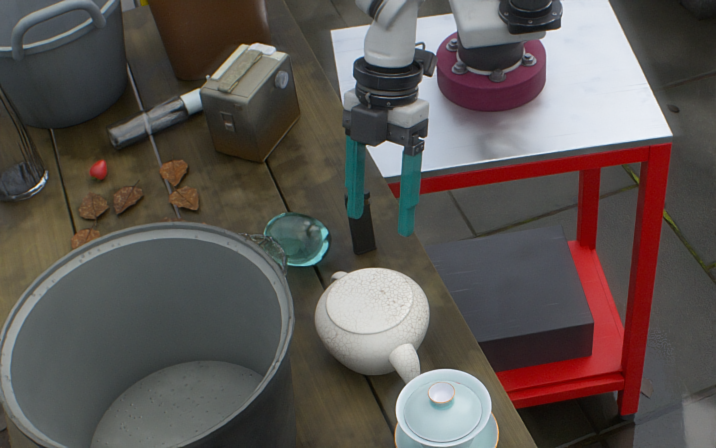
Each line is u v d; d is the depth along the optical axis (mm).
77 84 1467
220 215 1410
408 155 1102
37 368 1074
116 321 1168
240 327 1198
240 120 1414
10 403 983
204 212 1413
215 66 1579
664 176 1673
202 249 1130
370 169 1465
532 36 1500
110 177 1457
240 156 1472
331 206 1420
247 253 1106
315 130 1515
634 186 2618
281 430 1098
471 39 1481
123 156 1484
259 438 1049
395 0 1003
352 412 1217
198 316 1203
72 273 1096
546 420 2187
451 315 1306
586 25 1780
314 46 2956
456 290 2059
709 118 2777
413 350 1205
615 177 2630
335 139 1503
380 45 1041
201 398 1219
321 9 3069
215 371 1243
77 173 1463
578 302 2043
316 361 1261
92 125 1527
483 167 1576
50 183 1450
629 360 2027
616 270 2440
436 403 1111
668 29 3016
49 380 1097
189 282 1167
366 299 1212
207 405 1213
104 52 1470
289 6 3081
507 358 2039
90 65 1460
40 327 1077
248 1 1511
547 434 2167
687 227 2529
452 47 1654
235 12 1517
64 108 1490
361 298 1213
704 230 2524
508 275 2084
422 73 1074
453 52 1655
